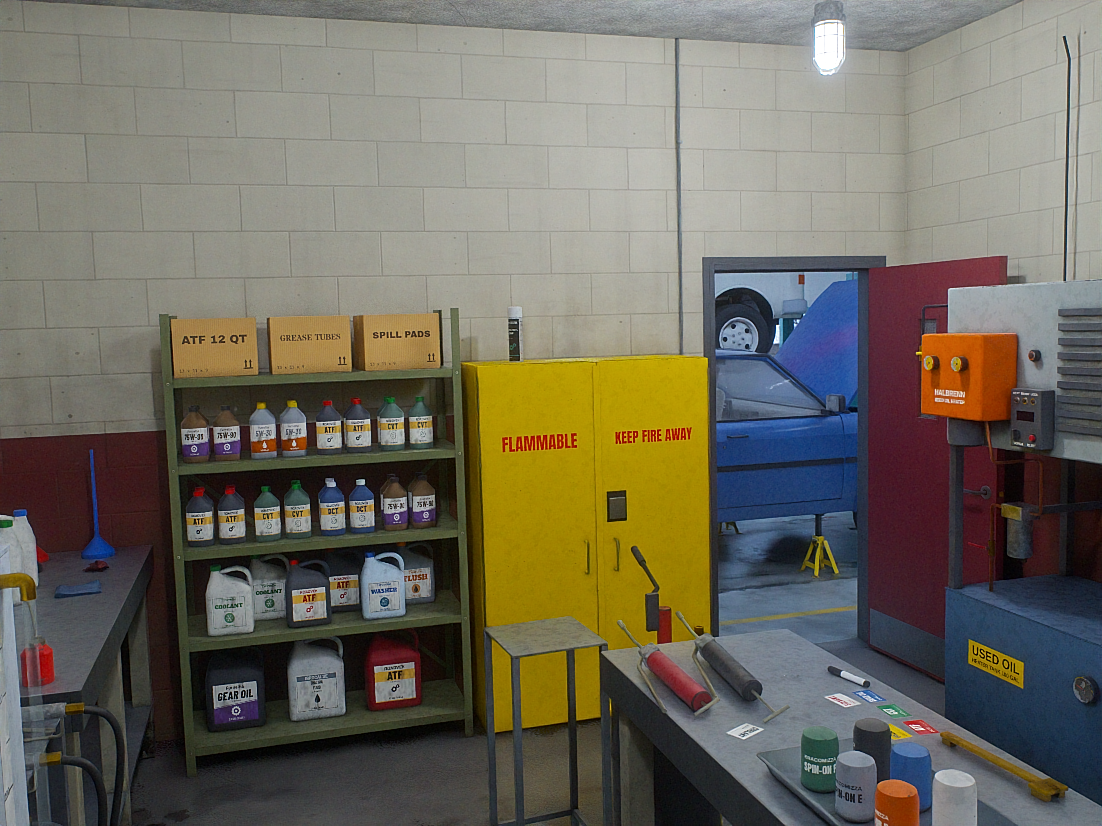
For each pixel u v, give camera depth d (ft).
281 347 13.631
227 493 13.562
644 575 14.984
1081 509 12.919
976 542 15.147
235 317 14.490
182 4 13.721
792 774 6.718
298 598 13.813
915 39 16.465
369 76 14.751
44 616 10.807
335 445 13.876
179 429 14.380
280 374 13.627
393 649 14.580
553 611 14.621
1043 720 11.935
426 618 14.169
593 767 13.392
